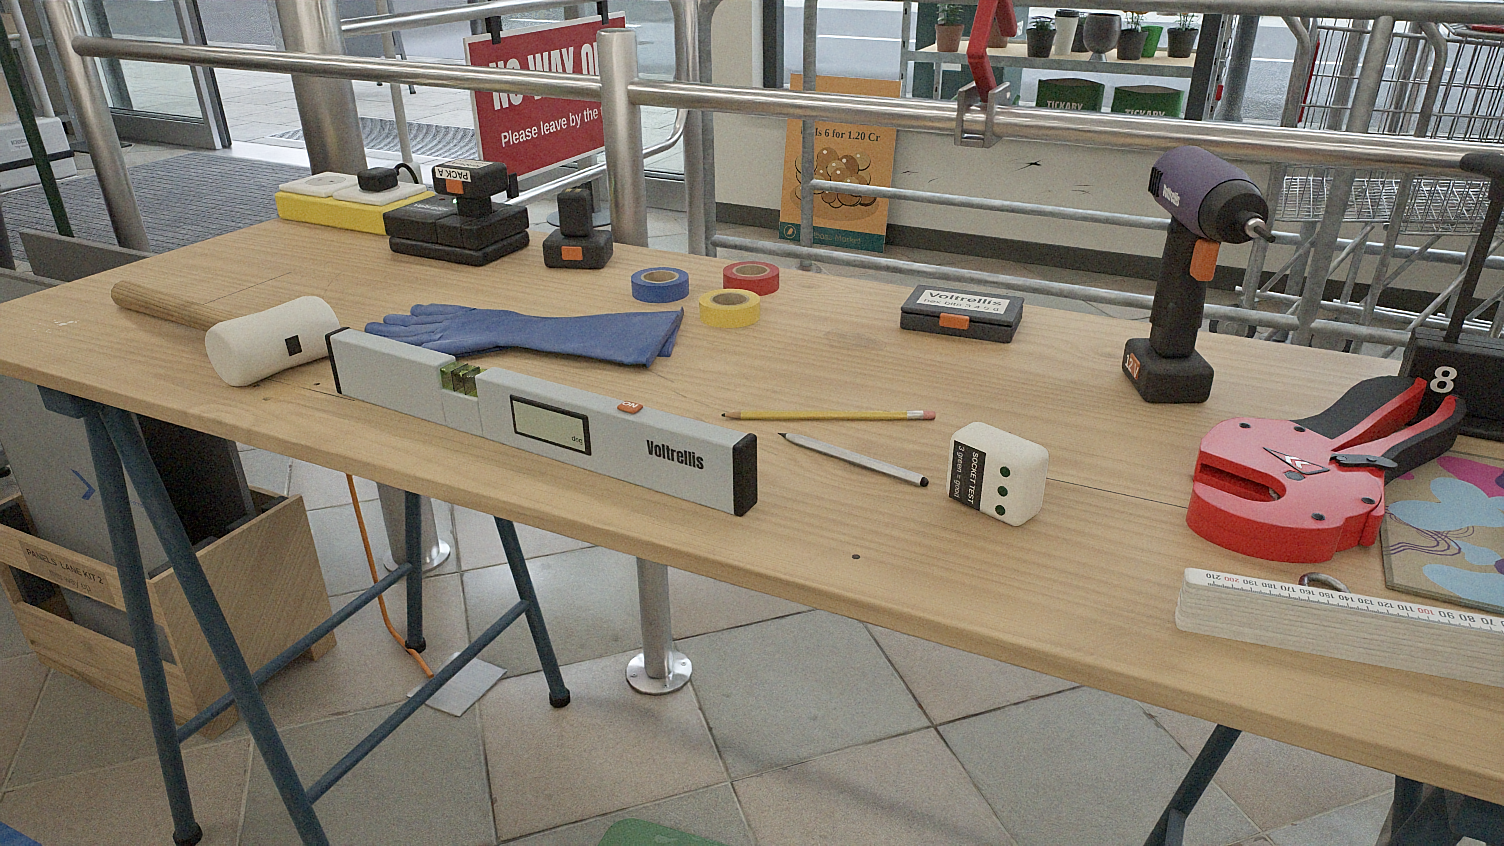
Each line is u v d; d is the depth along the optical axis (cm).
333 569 193.8
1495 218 76.3
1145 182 328.3
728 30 367.5
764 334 98.9
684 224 399.5
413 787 146.2
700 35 253.9
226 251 122.7
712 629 177.7
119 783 146.9
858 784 146.5
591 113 219.1
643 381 89.3
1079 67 356.0
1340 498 66.2
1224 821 140.6
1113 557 65.3
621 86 121.9
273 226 132.0
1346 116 595.1
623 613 181.8
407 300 107.5
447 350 92.2
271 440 80.9
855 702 161.5
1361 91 199.5
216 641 108.8
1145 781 147.0
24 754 152.0
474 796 144.7
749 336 98.5
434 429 81.3
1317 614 55.7
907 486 73.3
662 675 165.1
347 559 196.8
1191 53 381.5
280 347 88.1
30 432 148.6
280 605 161.1
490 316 99.1
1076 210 301.2
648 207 421.6
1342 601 55.7
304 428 81.5
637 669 167.5
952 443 69.4
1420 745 50.8
